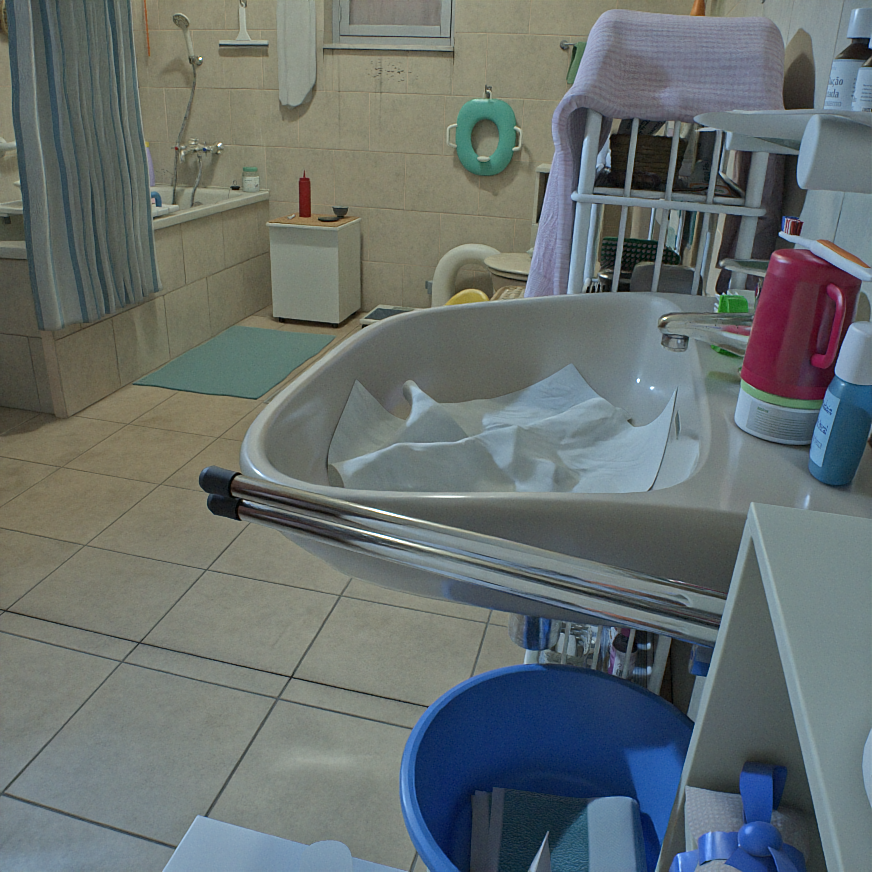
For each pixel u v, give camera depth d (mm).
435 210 3507
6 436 2341
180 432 2417
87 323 2513
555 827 785
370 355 929
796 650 228
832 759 189
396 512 515
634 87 943
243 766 1235
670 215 2260
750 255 960
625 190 966
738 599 318
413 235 3580
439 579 551
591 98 929
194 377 2861
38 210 2188
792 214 954
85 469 2163
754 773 337
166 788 1187
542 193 3305
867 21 500
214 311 3323
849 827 170
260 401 2678
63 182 2235
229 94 3523
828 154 409
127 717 1319
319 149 3526
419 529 455
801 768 345
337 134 3476
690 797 349
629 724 837
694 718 1157
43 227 2210
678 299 954
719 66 933
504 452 806
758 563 309
